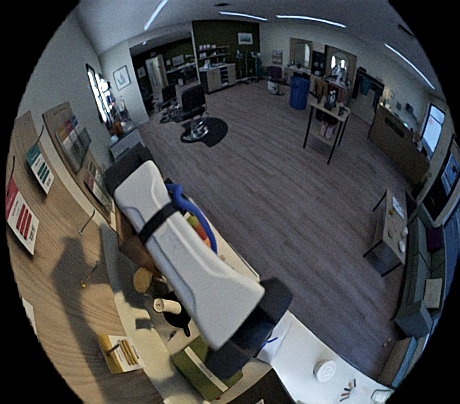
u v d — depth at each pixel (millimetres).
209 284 104
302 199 1787
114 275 399
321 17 1661
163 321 446
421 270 457
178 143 2808
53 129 184
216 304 98
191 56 7188
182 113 2445
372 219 1464
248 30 4187
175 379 261
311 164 2155
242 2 1757
